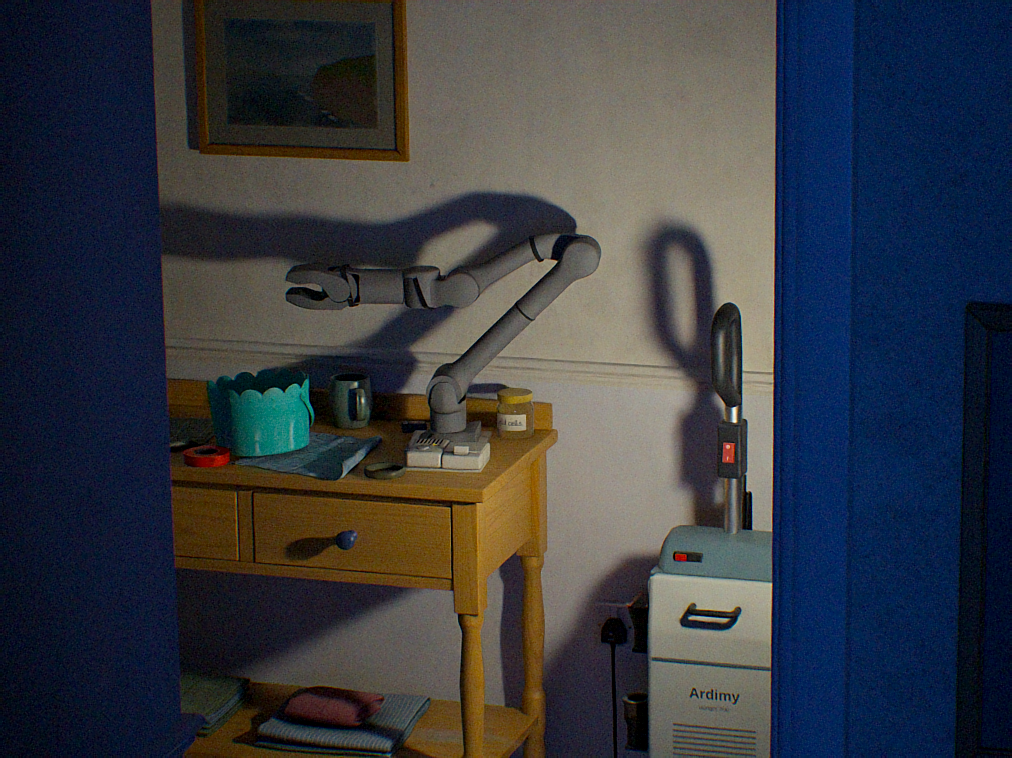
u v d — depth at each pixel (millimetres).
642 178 5323
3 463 3099
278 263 5581
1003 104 2184
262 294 5606
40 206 3145
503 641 5622
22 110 3091
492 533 5235
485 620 5624
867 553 2298
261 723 5528
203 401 5655
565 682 5603
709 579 5075
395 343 5546
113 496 3366
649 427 5431
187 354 5671
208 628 5811
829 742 2326
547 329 5447
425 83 5407
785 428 2282
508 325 5271
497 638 5625
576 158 5353
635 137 5309
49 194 3164
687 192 5304
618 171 5334
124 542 3402
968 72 2187
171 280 5658
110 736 3396
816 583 2298
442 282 5253
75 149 3217
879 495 2284
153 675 3503
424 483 5103
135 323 3395
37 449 3173
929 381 2251
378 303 5293
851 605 2312
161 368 3473
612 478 5477
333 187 5511
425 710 5571
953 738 2312
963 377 2242
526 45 5331
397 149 5437
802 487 2283
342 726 5441
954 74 2190
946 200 2214
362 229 5513
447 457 5165
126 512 3403
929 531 2279
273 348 5601
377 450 5326
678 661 5105
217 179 5579
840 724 2319
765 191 5260
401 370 5544
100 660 3358
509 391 5396
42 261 3158
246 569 5260
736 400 5067
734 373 5078
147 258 3416
